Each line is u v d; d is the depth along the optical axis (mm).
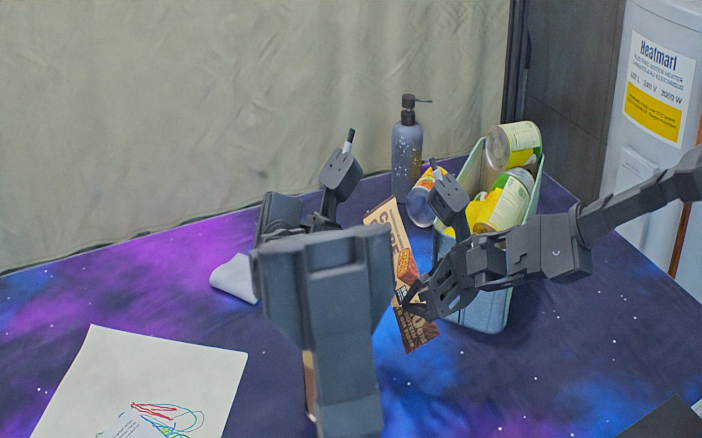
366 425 402
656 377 959
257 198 1406
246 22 1232
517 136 1203
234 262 1192
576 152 2202
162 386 945
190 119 1261
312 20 1293
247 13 1226
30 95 1075
